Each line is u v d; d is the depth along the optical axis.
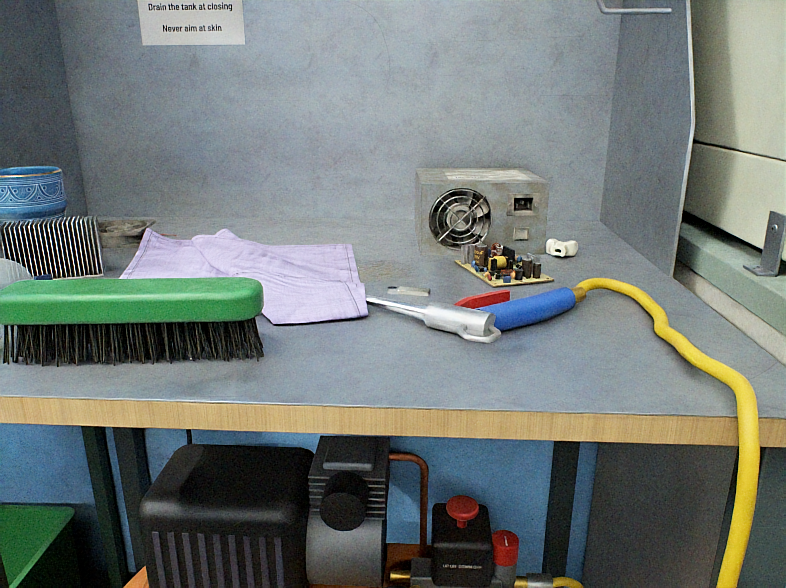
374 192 0.949
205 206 0.972
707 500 0.648
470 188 0.732
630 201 0.800
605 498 1.008
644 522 0.830
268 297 0.563
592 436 0.401
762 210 0.594
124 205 0.980
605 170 0.915
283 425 0.412
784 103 0.560
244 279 0.475
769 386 0.427
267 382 0.435
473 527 0.741
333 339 0.508
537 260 0.658
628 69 0.816
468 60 0.880
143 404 0.414
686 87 0.631
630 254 0.758
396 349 0.489
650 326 0.533
